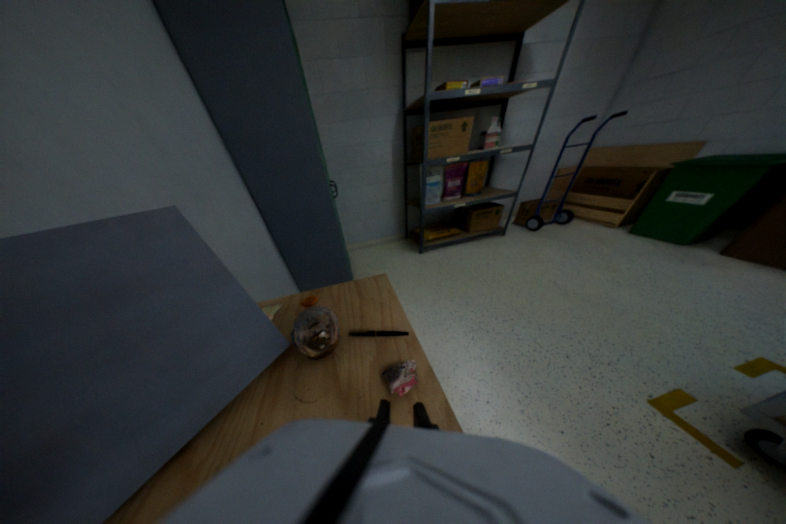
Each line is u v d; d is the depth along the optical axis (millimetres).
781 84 1293
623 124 2012
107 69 422
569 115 2044
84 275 201
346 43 1373
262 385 320
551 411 761
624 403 753
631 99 1924
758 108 1376
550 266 1577
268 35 684
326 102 1532
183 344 250
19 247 176
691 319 1020
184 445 260
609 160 2155
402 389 275
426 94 1266
